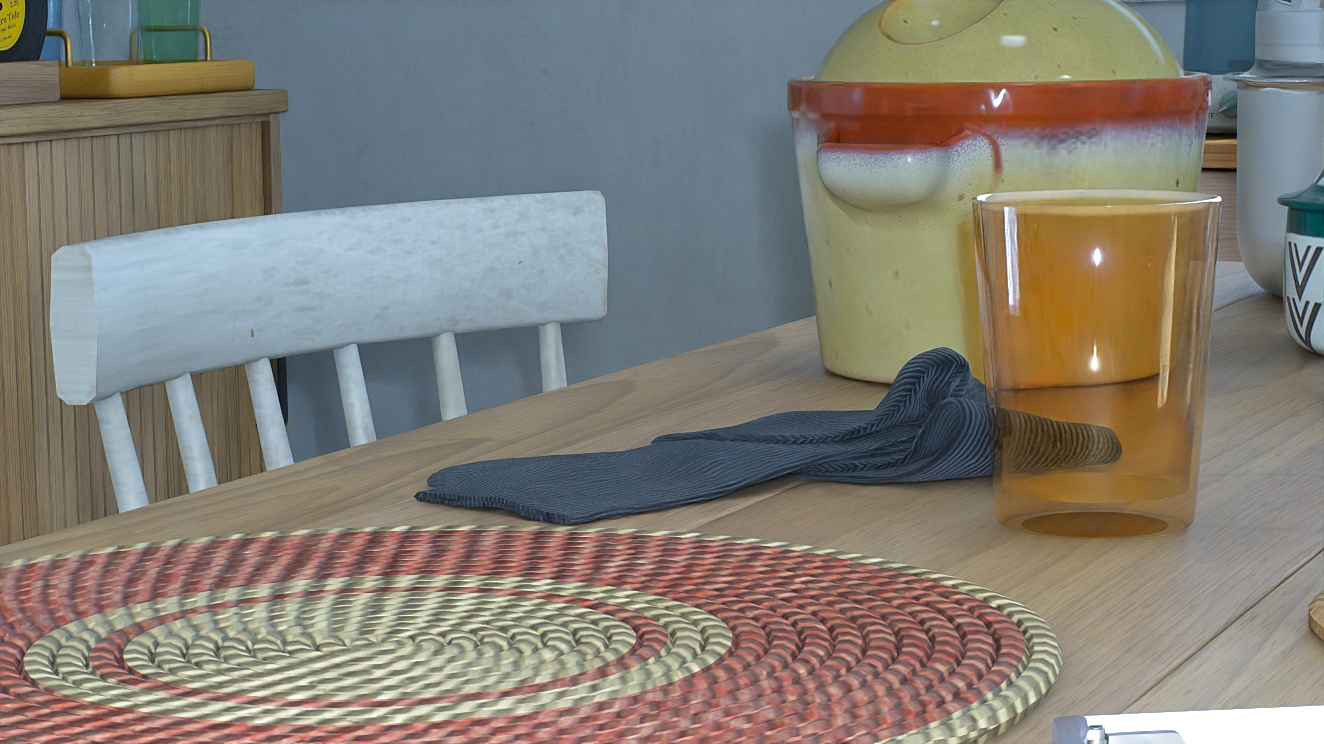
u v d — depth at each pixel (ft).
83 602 2.593
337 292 4.990
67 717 2.183
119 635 2.458
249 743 2.095
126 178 10.579
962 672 2.278
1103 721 1.637
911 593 2.586
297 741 2.108
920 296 3.987
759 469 3.231
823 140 4.005
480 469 3.320
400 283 5.098
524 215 5.268
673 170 11.853
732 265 11.801
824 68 4.123
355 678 2.304
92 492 10.472
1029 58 3.939
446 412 5.189
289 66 12.476
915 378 3.368
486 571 2.703
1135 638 2.483
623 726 2.137
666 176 11.868
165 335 4.597
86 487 10.428
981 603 2.530
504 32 12.072
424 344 12.378
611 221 11.983
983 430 3.233
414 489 3.276
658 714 2.163
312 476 3.374
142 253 4.532
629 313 11.999
